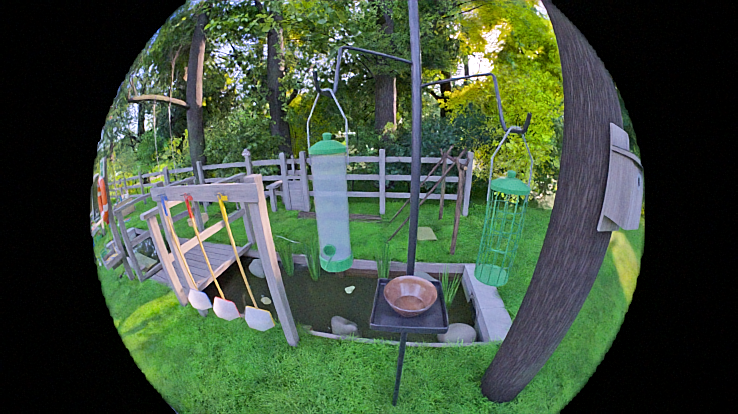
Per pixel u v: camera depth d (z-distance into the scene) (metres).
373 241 3.110
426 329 0.501
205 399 0.869
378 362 1.381
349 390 1.163
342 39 3.570
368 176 3.975
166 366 0.990
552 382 0.903
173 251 1.402
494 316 1.693
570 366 0.938
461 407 0.969
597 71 0.341
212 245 2.995
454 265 2.509
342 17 3.213
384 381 1.224
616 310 1.131
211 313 1.720
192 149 4.328
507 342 0.923
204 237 2.109
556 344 0.703
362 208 4.347
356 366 1.356
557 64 4.028
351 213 4.171
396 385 0.939
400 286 0.648
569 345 1.136
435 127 3.996
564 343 1.191
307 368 1.318
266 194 4.428
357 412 1.022
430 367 1.276
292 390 1.133
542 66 4.871
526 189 0.336
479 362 1.278
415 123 0.529
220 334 1.466
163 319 1.474
